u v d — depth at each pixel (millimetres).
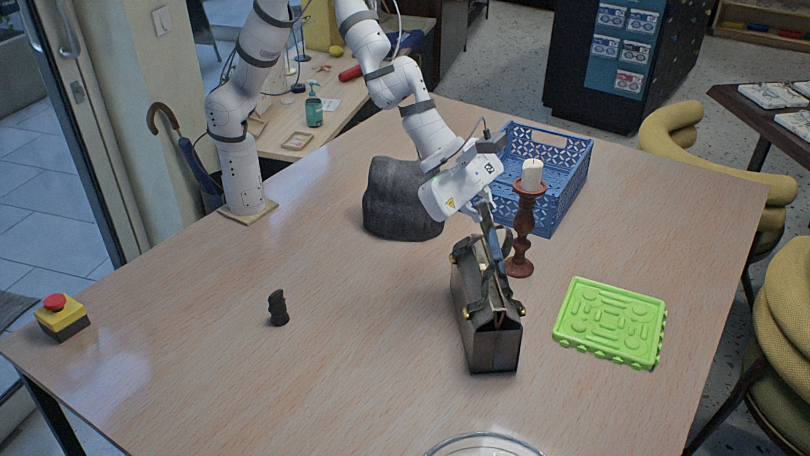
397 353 1181
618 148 1877
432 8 3843
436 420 1056
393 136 1931
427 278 1365
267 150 2361
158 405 1077
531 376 1137
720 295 1326
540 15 5695
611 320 1249
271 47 1256
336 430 1037
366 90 2847
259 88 1391
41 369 1142
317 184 1690
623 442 1022
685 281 1364
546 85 3773
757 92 2302
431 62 3900
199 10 4338
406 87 1094
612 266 1405
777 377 1538
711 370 2182
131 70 1938
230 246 1456
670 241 1486
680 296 1323
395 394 1101
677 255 1441
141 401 1084
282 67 2766
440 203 1072
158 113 2042
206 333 1221
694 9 3670
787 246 1567
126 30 1855
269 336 1216
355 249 1450
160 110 2049
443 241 1479
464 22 4554
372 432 1035
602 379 1133
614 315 1260
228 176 1477
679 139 2290
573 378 1134
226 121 1378
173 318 1255
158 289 1328
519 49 4927
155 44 1967
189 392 1101
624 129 3657
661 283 1357
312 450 1005
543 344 1204
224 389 1107
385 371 1144
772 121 2149
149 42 1939
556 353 1185
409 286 1343
